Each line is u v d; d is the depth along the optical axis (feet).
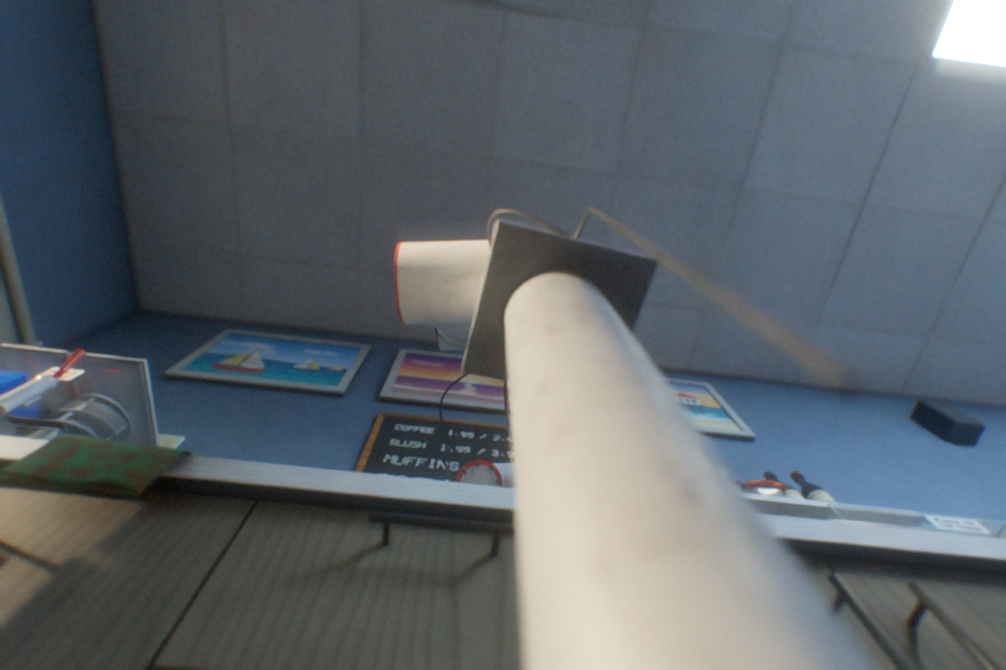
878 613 1.871
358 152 7.629
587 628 0.514
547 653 0.545
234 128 7.520
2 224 5.817
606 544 0.584
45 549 1.703
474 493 2.115
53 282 6.815
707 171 7.698
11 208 6.092
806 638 0.456
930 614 1.896
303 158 7.696
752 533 0.587
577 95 7.316
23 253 6.320
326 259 8.286
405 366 7.681
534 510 0.750
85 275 7.356
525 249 1.721
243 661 1.434
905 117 7.395
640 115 7.412
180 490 2.040
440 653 1.526
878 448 7.152
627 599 0.511
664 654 0.448
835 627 0.501
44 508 1.867
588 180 7.765
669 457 0.703
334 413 6.317
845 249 8.137
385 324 8.698
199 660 1.422
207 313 8.665
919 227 7.979
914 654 1.722
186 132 7.568
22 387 3.459
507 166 7.700
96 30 7.055
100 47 7.134
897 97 7.292
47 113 6.435
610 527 0.604
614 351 1.063
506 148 7.598
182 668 1.399
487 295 1.784
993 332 8.640
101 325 7.785
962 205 7.859
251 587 1.660
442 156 7.651
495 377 1.906
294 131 7.548
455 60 7.176
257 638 1.502
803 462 6.553
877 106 7.339
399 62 7.192
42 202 6.508
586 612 0.529
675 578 0.512
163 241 8.196
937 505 5.998
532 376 1.096
